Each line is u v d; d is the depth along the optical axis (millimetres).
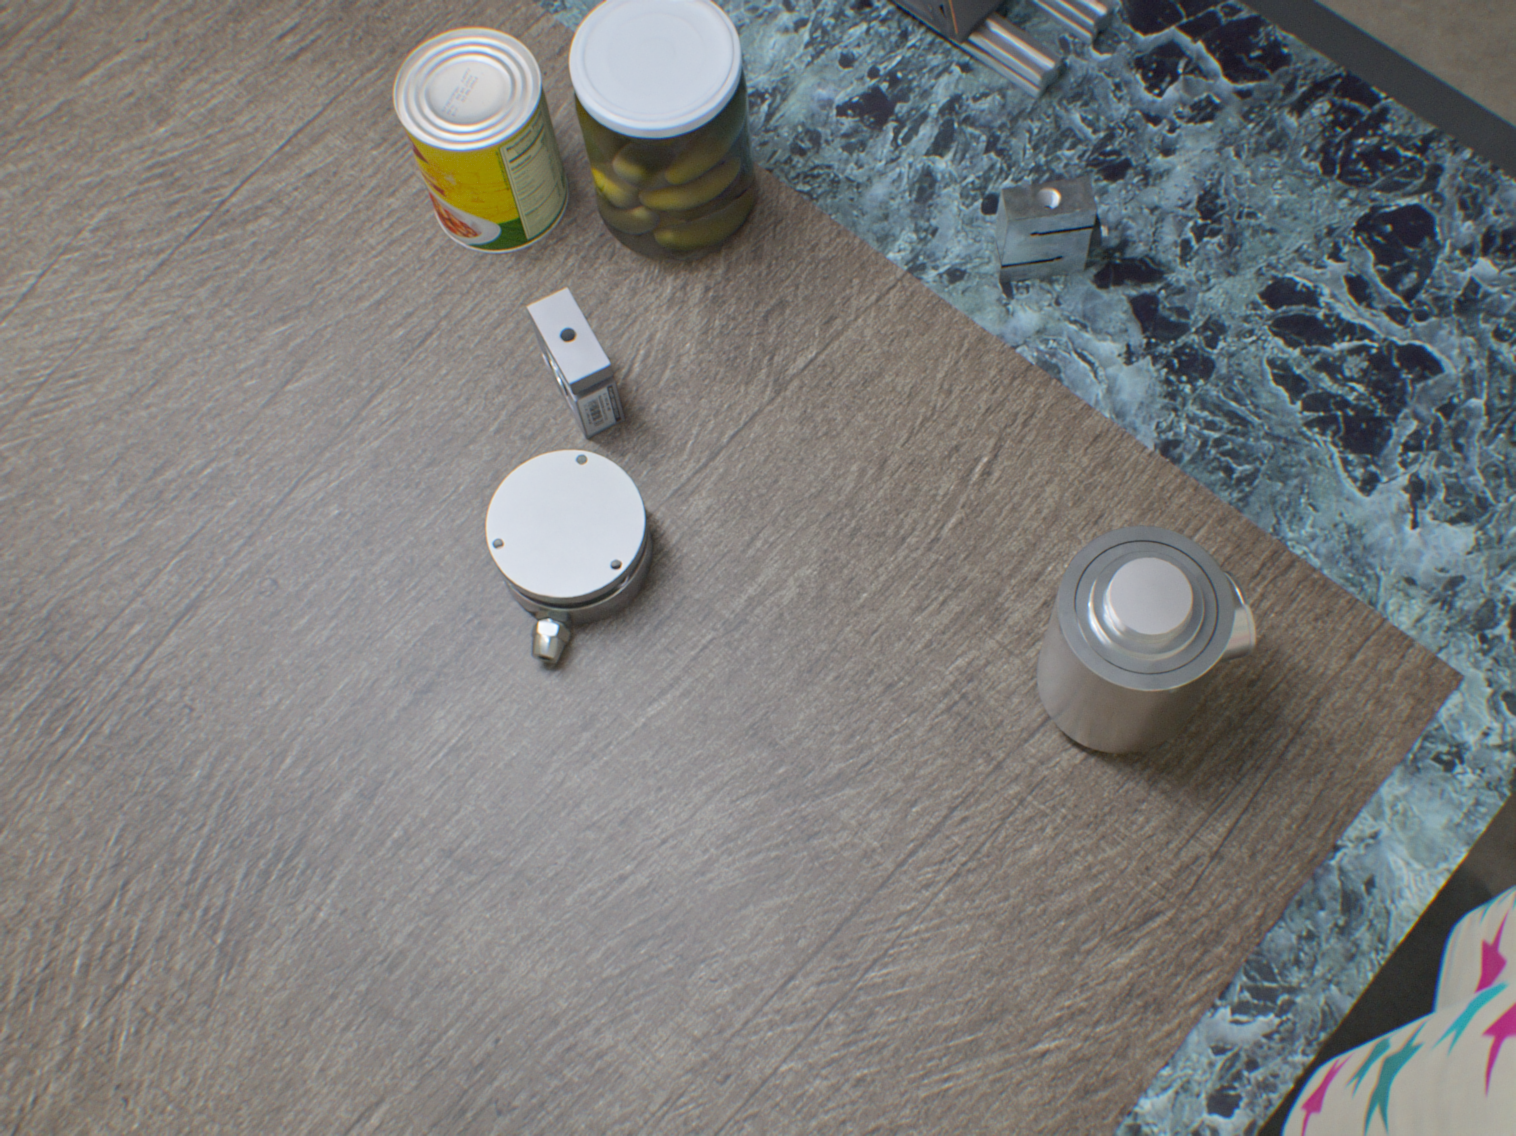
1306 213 1052
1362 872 921
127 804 950
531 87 975
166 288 1054
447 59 983
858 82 1091
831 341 1031
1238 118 1075
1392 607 968
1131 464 1000
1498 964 806
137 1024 911
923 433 1009
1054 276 1042
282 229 1066
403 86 978
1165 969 906
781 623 974
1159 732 909
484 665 970
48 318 1050
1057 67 1073
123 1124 894
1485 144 1067
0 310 1052
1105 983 904
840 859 929
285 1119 893
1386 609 968
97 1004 915
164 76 1105
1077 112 1079
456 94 976
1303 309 1030
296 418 1023
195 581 991
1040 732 949
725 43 938
